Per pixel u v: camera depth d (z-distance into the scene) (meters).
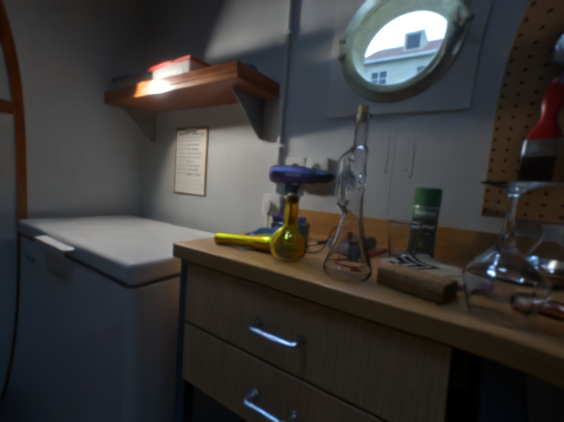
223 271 0.630
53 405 1.027
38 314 1.114
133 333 0.754
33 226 1.114
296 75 1.078
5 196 1.208
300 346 0.538
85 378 0.899
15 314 1.279
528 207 0.704
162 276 0.802
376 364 0.459
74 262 0.916
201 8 1.351
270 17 1.134
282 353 0.561
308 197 1.066
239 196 1.258
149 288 0.771
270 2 1.132
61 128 1.331
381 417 0.458
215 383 0.671
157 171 1.587
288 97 1.101
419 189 0.762
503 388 0.380
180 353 0.756
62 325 0.990
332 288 0.487
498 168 0.733
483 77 0.763
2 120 1.183
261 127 1.162
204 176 1.372
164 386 0.847
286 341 0.515
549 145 0.664
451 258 0.790
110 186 1.541
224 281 0.644
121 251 0.838
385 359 0.451
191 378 0.720
